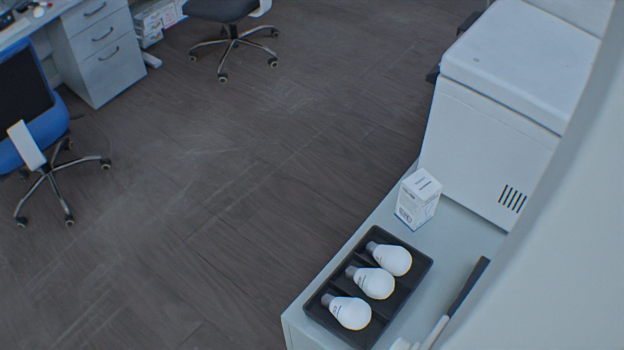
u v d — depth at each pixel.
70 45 1.953
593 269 0.117
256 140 2.124
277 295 1.582
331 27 2.825
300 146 2.086
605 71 0.097
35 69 1.304
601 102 0.088
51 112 1.674
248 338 1.468
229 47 2.473
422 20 2.897
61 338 1.433
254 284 1.615
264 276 1.638
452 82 0.753
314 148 2.075
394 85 2.383
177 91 2.419
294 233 1.764
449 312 0.732
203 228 1.792
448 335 0.233
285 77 2.455
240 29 2.853
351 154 2.042
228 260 1.688
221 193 1.913
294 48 2.658
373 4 3.059
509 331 0.172
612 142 0.089
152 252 1.715
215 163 2.033
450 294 0.803
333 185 1.923
